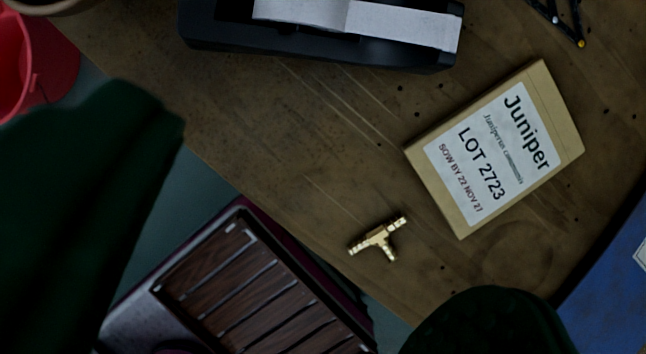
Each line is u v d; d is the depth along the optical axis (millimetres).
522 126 284
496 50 282
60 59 1036
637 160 303
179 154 1238
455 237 317
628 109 292
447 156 289
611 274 314
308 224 314
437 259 322
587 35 278
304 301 1061
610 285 317
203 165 1247
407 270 324
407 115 294
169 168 53
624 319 328
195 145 298
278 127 296
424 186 307
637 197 300
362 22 232
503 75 287
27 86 882
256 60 284
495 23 277
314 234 316
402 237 317
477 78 288
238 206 1020
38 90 979
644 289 320
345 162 302
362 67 286
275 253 981
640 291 320
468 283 328
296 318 1074
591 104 291
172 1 272
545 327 55
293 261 1039
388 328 1391
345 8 229
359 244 308
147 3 272
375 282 326
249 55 283
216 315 1073
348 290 1248
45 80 989
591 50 281
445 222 314
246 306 1065
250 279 1062
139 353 1130
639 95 289
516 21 277
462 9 213
